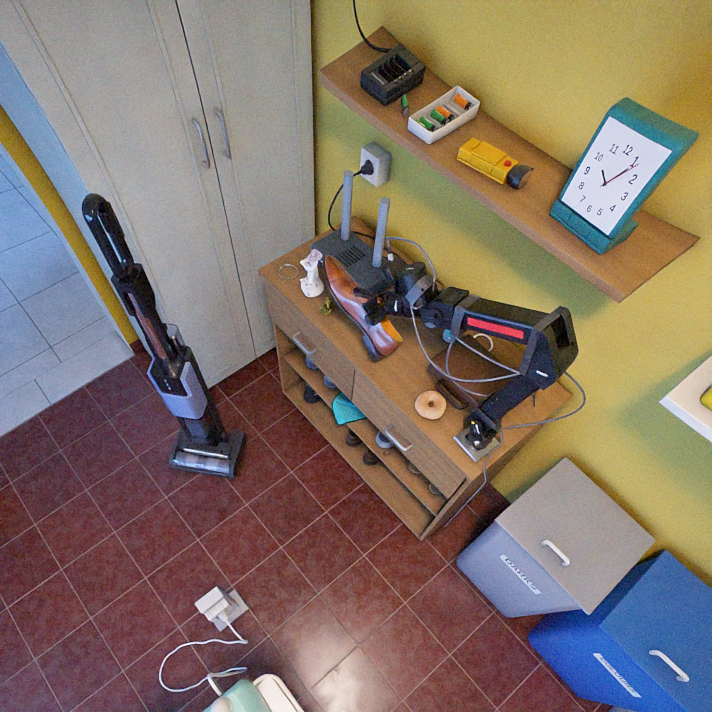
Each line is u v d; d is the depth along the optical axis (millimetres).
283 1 1146
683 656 1163
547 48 869
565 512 1312
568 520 1303
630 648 1168
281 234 1643
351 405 1730
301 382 2070
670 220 845
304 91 1292
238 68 1149
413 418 1210
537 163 918
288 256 1432
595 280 808
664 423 1081
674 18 775
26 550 1833
